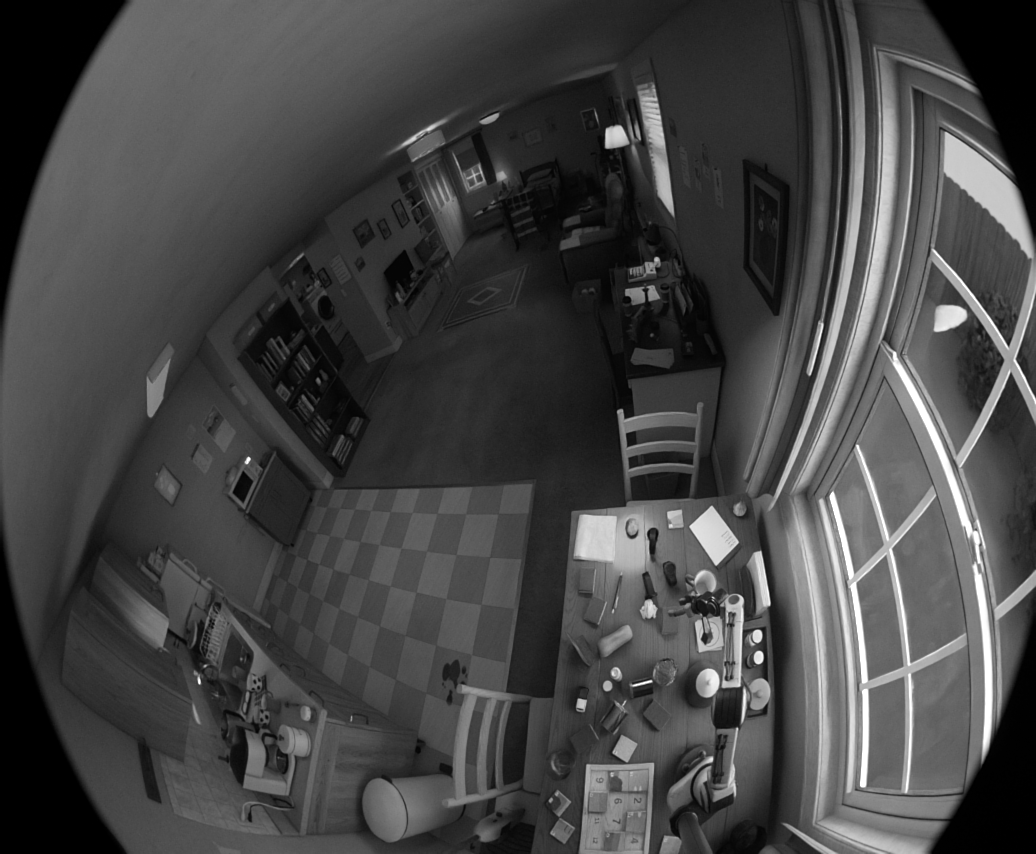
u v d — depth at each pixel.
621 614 1.006
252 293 2.444
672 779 0.612
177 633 1.260
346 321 4.612
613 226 3.214
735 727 0.355
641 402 1.782
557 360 3.186
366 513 2.926
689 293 1.668
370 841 0.791
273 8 0.112
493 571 2.110
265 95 0.273
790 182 0.505
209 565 2.116
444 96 1.305
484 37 0.670
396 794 0.892
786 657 0.692
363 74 0.500
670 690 0.790
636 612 0.990
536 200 5.042
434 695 1.691
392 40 0.417
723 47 0.514
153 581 1.136
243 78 0.183
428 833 1.095
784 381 0.578
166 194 0.206
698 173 1.243
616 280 2.265
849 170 0.220
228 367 2.204
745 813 0.429
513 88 2.179
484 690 0.963
